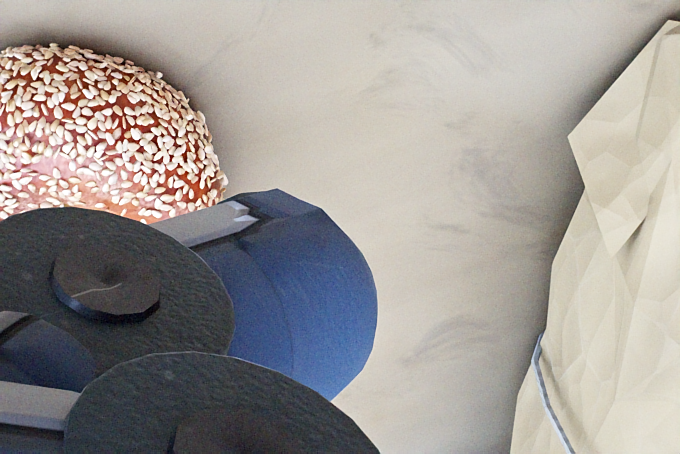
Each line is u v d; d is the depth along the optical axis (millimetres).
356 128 319
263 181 327
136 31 284
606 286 320
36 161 265
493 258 367
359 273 80
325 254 78
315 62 300
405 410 417
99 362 61
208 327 67
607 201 308
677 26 305
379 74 307
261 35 291
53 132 265
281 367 73
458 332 390
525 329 396
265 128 313
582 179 348
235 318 71
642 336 302
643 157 303
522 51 309
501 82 316
